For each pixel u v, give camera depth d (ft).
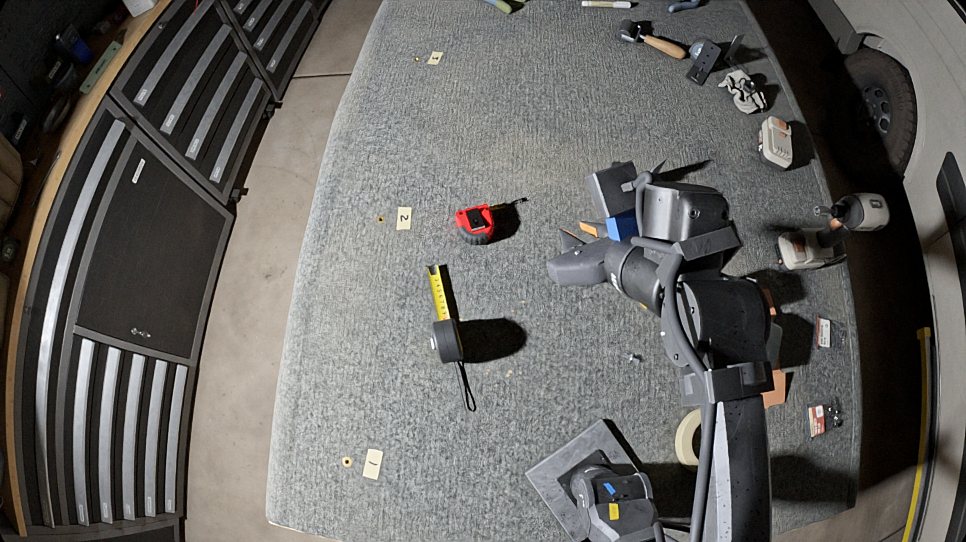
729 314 0.696
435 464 1.881
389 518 1.785
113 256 3.020
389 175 2.427
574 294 2.161
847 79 4.833
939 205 2.967
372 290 2.185
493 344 2.079
